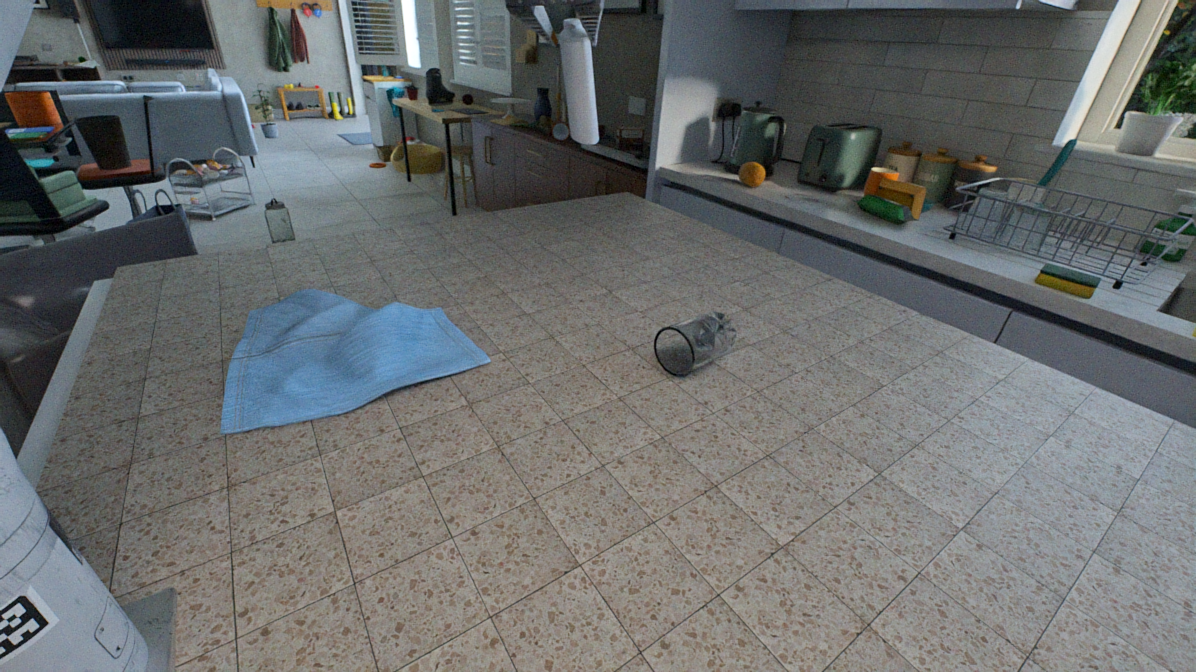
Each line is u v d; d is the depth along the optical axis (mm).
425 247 1138
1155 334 889
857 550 494
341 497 523
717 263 1131
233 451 572
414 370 719
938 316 1208
